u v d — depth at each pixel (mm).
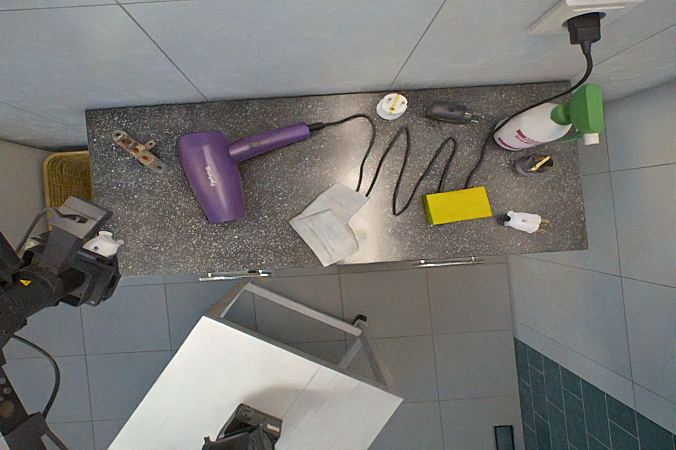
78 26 450
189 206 767
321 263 767
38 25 442
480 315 1604
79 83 630
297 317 1605
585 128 552
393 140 764
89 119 769
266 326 1604
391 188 768
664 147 849
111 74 601
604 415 1116
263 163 768
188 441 909
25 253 499
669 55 666
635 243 950
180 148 700
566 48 605
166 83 656
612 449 1100
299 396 910
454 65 652
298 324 1604
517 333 1570
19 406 373
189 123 769
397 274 1606
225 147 704
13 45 487
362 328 1434
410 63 632
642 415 983
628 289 986
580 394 1211
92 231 455
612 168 998
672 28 556
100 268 510
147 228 767
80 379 1603
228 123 769
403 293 1605
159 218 767
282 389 910
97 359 1604
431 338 1604
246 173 768
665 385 908
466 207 733
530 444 1550
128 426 909
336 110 769
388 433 1601
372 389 910
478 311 1605
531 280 1430
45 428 379
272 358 910
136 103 757
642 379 972
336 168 768
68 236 451
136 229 767
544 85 769
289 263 767
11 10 409
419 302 1605
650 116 875
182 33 482
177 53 540
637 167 923
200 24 463
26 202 1047
